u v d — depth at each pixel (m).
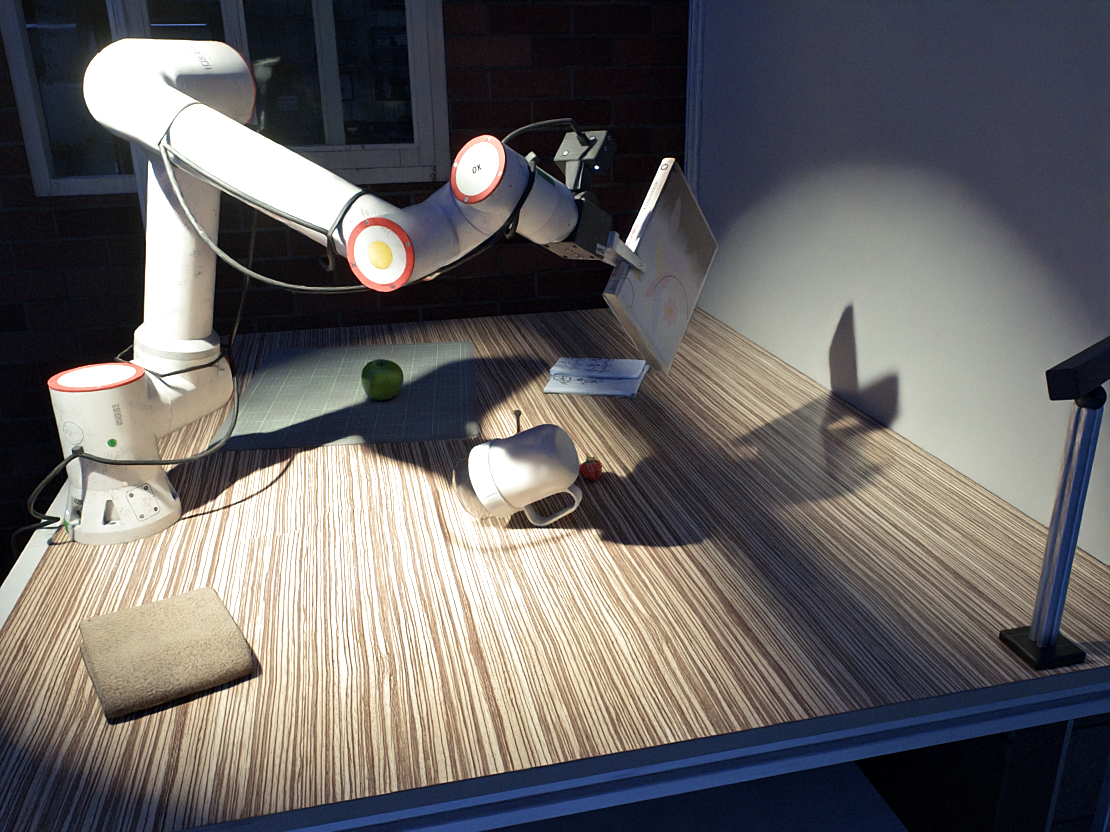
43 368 2.384
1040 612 0.988
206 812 0.800
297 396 1.802
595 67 2.446
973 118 1.331
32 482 2.475
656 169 2.567
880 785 1.942
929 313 1.474
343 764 0.853
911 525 1.277
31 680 0.976
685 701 0.931
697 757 0.902
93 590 1.144
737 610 1.084
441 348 2.096
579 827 1.581
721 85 2.158
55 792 0.824
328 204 1.016
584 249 1.182
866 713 0.920
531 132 2.458
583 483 1.418
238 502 1.371
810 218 1.814
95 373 1.256
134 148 2.026
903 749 0.963
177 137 1.041
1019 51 1.232
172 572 1.182
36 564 1.212
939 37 1.387
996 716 0.986
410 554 1.218
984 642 1.018
